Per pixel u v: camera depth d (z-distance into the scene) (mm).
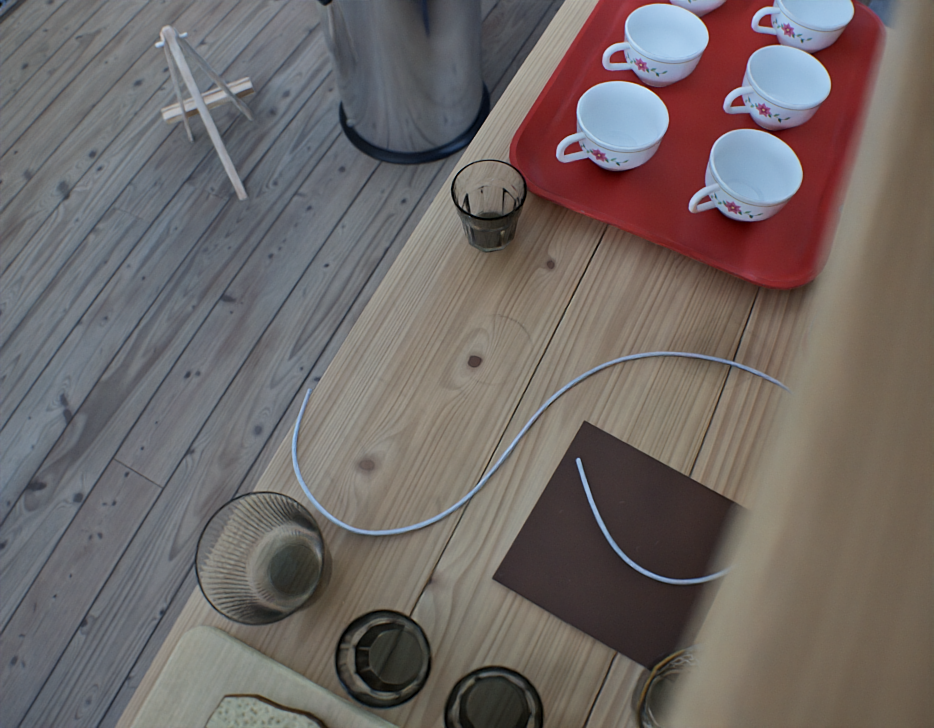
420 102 1463
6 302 1513
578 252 621
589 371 572
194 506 1319
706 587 503
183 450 1364
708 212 634
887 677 67
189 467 1350
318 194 1603
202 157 1661
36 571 1269
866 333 83
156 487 1335
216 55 1805
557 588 506
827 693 67
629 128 656
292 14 1860
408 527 525
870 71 678
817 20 713
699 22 655
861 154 110
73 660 1203
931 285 86
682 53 691
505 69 1749
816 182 646
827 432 78
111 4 1917
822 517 74
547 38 731
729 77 703
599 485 536
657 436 552
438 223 637
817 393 82
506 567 513
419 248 626
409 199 1590
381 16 1239
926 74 101
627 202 639
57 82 1793
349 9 1239
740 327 589
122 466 1353
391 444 555
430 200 1588
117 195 1624
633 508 528
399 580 513
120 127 1713
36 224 1599
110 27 1875
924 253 88
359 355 586
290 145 1665
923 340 83
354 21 1264
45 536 1297
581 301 602
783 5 664
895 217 90
